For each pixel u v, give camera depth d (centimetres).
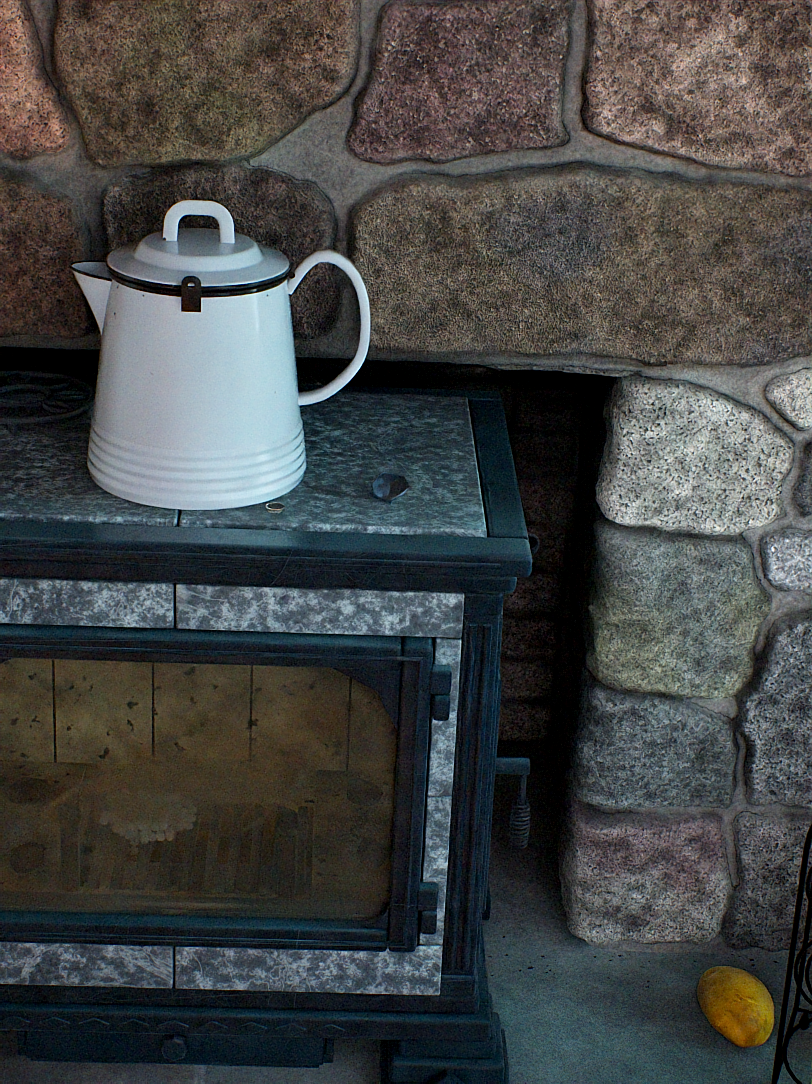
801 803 255.3
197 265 206.7
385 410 243.0
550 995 255.2
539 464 298.0
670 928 261.6
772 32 217.3
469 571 206.5
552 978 258.5
